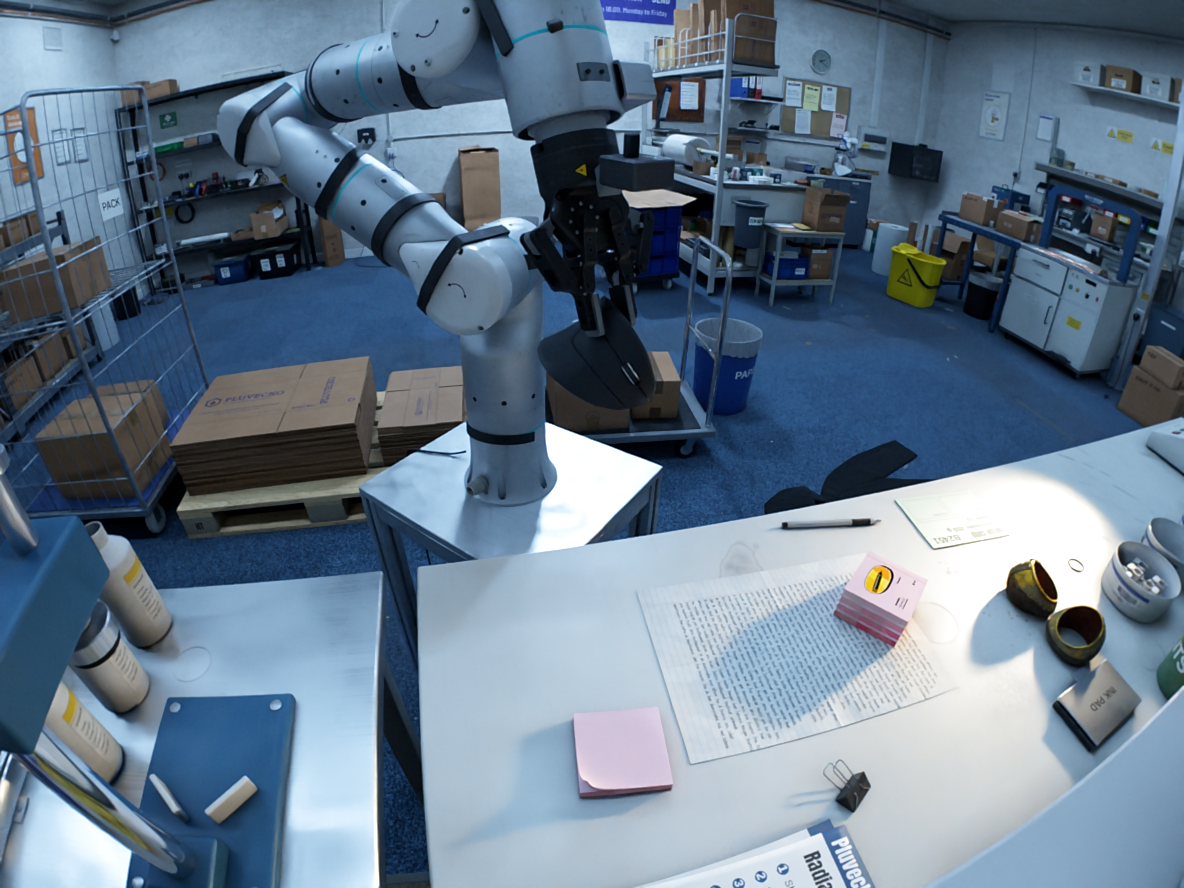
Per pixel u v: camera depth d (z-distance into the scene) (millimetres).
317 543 1928
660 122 5492
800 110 5650
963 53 5205
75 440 1653
